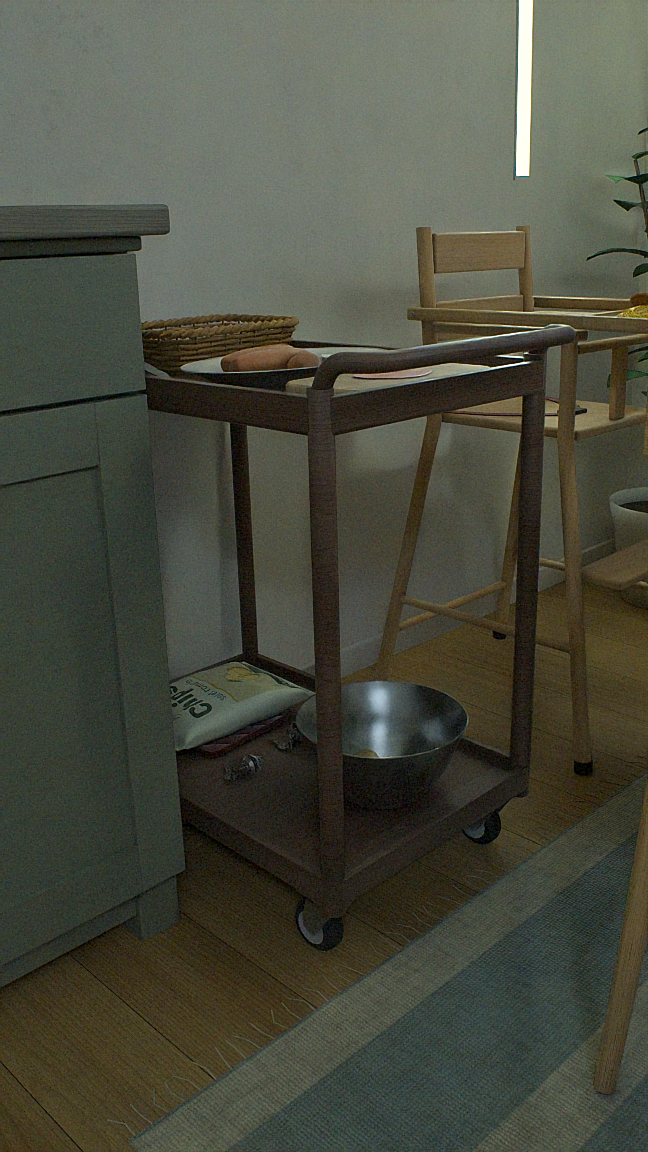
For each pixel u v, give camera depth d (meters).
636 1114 1.056
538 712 1.980
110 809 1.255
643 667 2.166
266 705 1.652
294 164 1.795
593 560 2.803
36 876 1.197
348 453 2.047
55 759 1.182
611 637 2.330
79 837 1.230
